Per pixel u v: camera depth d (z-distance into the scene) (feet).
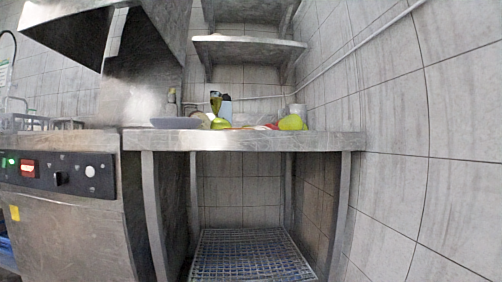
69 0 1.229
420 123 1.054
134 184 1.566
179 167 3.182
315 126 2.947
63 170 1.213
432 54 0.882
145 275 1.497
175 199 2.856
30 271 1.103
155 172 1.544
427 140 0.994
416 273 0.904
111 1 1.311
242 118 3.703
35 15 1.157
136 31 3.291
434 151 0.933
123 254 1.299
